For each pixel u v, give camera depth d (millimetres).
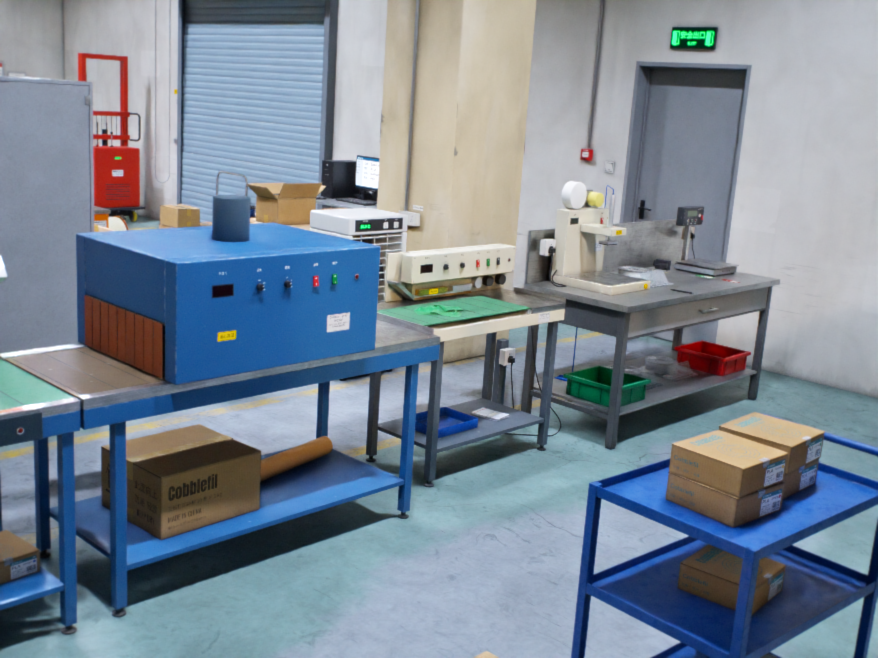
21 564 3326
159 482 3621
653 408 6298
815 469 2867
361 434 5476
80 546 3978
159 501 3637
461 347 7105
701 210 6628
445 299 5142
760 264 7348
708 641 2548
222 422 5522
